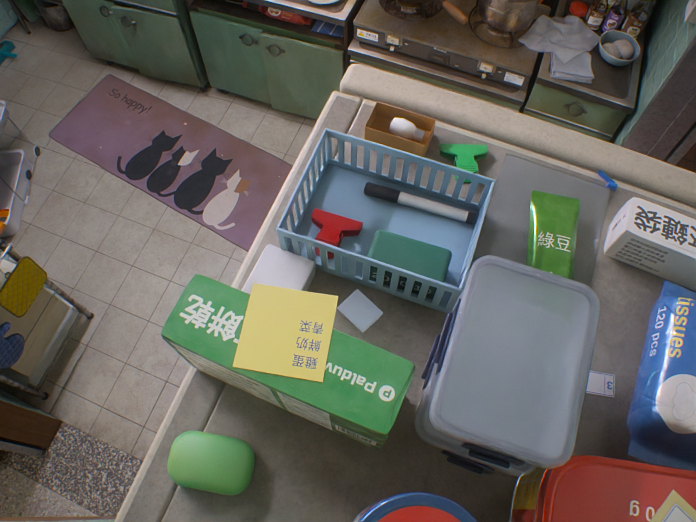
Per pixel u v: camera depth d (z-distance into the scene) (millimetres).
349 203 655
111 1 2407
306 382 445
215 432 548
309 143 695
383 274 568
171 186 2634
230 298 475
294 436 547
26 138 2613
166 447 541
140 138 2757
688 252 564
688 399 485
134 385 2238
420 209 645
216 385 568
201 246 2505
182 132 2770
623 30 1930
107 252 2493
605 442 542
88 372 2258
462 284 539
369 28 2041
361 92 741
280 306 471
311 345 457
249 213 2572
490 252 631
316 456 538
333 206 653
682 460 499
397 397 440
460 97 730
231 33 2362
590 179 674
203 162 2690
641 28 1887
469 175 596
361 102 726
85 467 2097
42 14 2941
